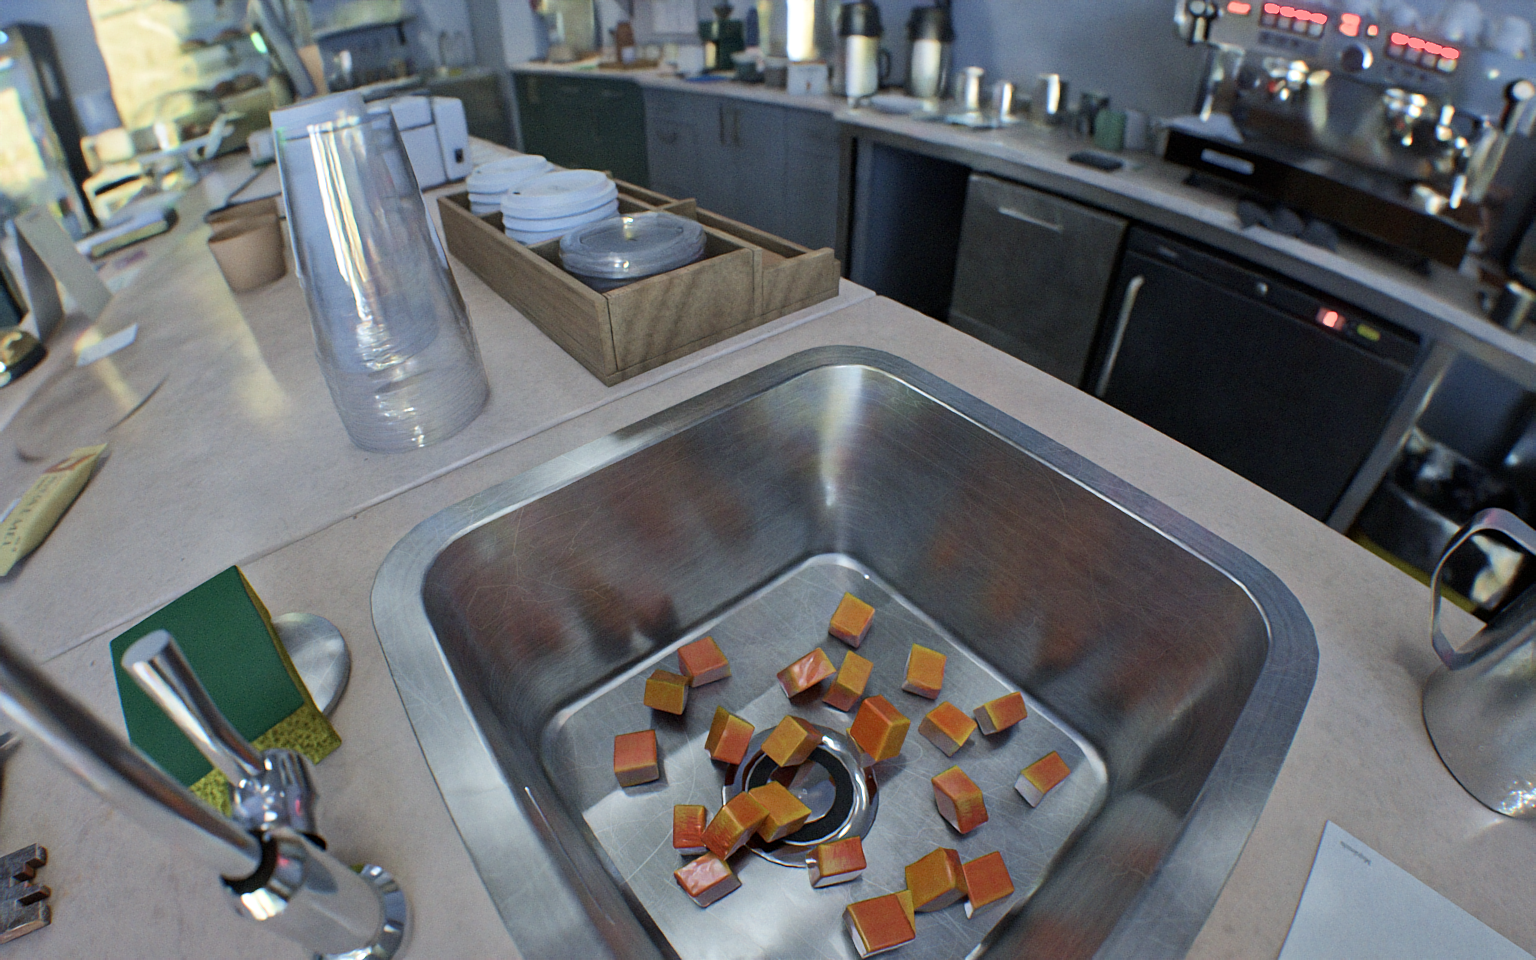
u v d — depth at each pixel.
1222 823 0.166
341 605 0.249
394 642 0.234
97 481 0.313
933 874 0.276
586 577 0.349
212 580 0.217
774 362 0.404
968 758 0.350
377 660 0.228
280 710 0.175
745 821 0.288
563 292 0.383
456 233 0.545
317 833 0.139
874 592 0.458
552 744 0.361
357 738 0.200
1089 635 0.330
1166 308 1.157
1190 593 0.272
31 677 0.066
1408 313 0.779
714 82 2.357
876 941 0.243
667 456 0.350
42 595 0.236
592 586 0.355
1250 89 1.036
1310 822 0.160
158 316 0.527
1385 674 0.201
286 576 0.261
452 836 0.175
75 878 0.137
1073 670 0.346
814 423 0.419
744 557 0.434
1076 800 0.321
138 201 1.119
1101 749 0.340
